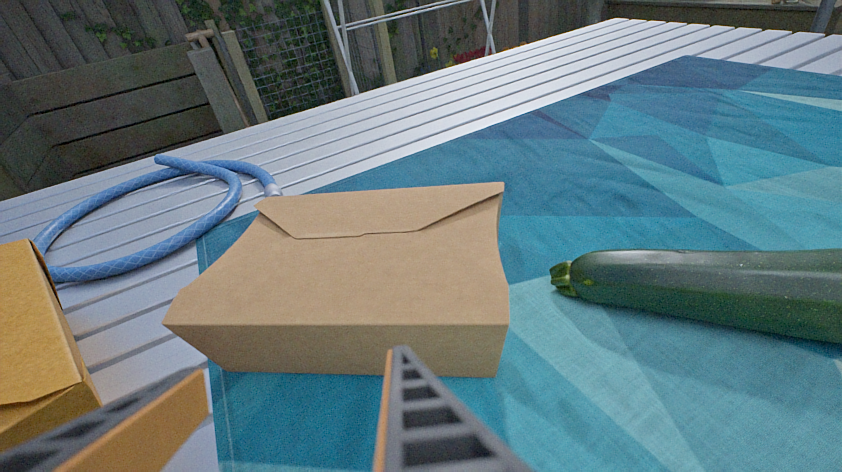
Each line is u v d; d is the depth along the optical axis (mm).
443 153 493
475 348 215
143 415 75
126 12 1956
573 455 198
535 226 350
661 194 360
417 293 215
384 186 447
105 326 332
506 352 251
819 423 194
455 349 218
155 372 281
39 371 204
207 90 1581
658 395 216
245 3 2175
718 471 184
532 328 263
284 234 280
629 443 199
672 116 483
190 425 90
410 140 543
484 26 2912
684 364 228
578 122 508
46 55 1884
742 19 2230
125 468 69
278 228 290
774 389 209
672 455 192
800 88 494
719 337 238
